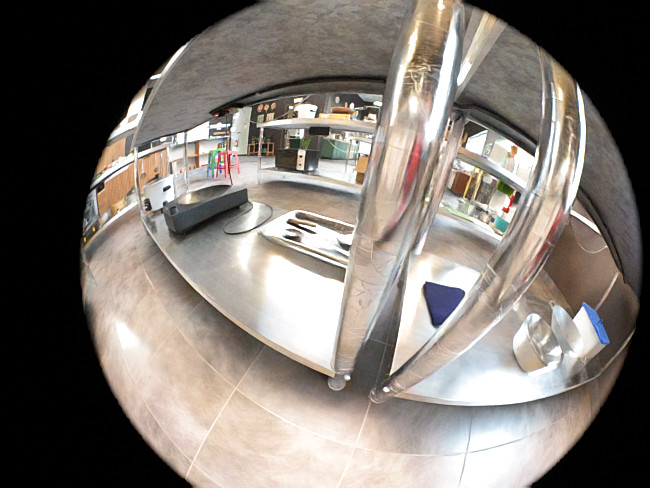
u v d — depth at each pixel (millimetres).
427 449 243
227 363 342
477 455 187
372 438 276
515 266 86
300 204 1382
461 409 343
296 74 278
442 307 416
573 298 747
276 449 199
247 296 337
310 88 413
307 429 271
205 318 421
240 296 331
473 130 4656
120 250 354
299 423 279
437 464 195
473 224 1362
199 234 471
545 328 311
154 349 222
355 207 1543
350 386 395
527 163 1727
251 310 312
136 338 184
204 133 3315
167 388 165
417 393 240
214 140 2743
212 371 300
